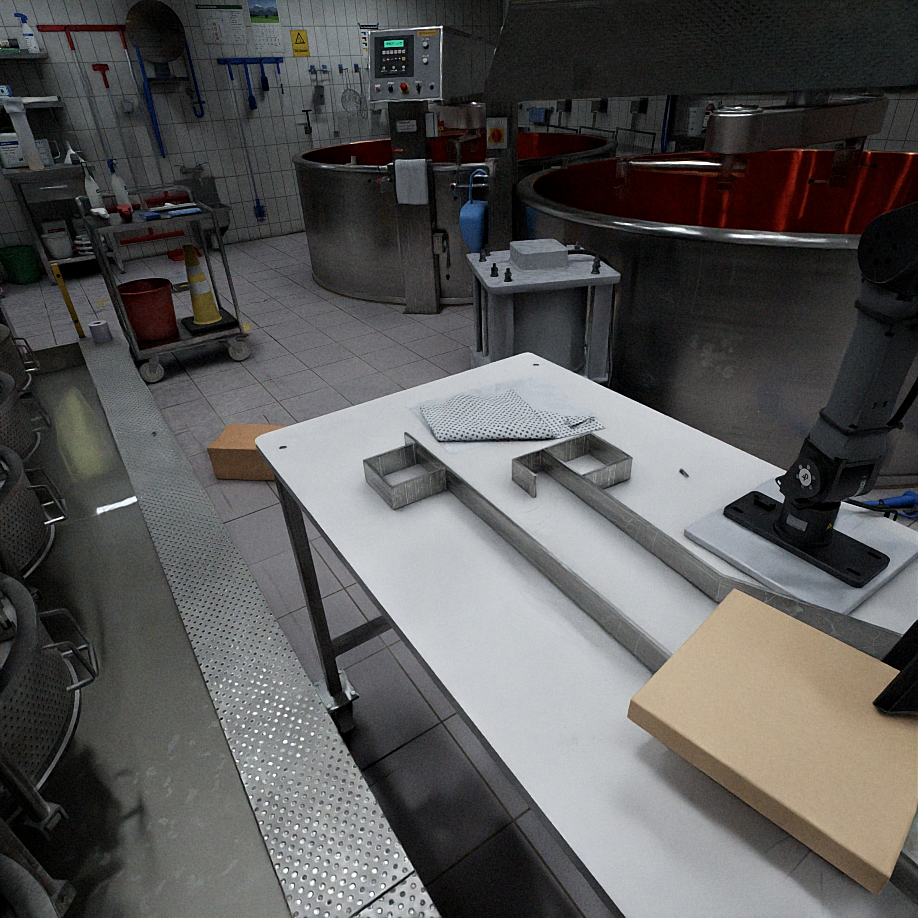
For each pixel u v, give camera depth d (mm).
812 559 752
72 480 2540
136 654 1737
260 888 1216
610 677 642
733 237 2010
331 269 4715
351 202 4244
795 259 1973
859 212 3815
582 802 533
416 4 6513
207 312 3597
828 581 729
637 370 2458
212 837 1303
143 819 1341
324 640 1383
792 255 1970
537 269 1987
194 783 1406
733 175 2644
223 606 1661
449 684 643
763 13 2465
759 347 2154
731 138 2516
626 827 514
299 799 1203
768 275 2028
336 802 1195
